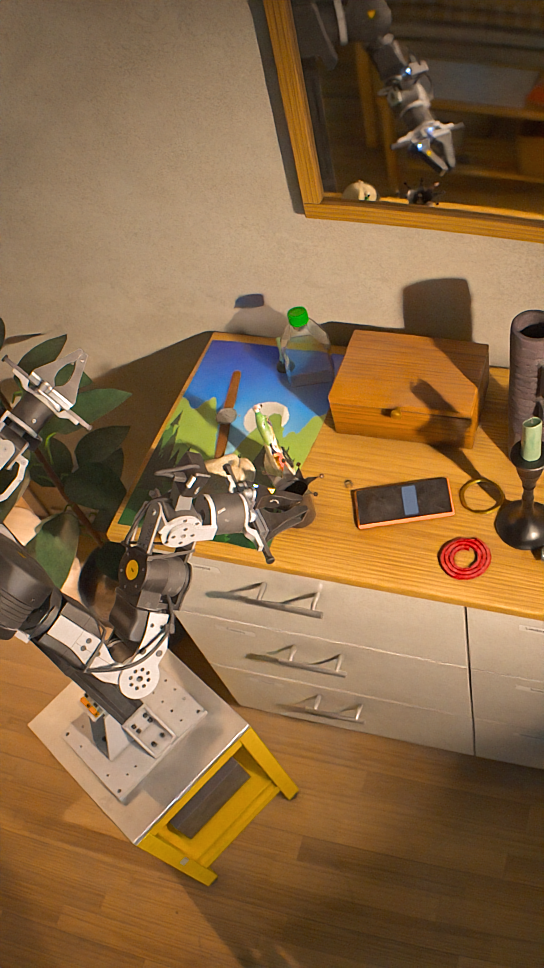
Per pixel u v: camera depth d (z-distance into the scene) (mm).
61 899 1827
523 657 1396
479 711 1662
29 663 2126
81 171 1231
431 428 1334
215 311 1485
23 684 2096
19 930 1787
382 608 1345
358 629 1437
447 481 1324
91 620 972
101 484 1577
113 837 1905
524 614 1230
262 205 1248
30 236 1378
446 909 1842
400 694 1671
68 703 1569
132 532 1025
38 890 1835
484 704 1623
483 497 1320
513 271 1282
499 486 1324
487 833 1928
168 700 1565
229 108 1094
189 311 1496
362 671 1605
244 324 1504
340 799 1964
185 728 1538
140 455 1978
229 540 1276
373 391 1309
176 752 1525
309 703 1846
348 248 1301
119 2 966
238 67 1033
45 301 1532
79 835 1905
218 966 1768
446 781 1989
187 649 2152
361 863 1891
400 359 1344
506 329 1397
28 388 1182
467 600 1232
